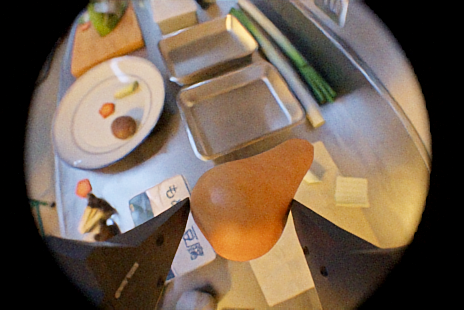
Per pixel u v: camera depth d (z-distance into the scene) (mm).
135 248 67
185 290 259
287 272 256
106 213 291
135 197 267
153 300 78
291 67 389
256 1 466
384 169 296
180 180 271
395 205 273
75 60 436
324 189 294
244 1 459
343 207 281
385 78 245
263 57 406
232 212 93
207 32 438
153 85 375
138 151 347
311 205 287
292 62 394
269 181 106
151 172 330
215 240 99
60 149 329
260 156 130
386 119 259
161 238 84
